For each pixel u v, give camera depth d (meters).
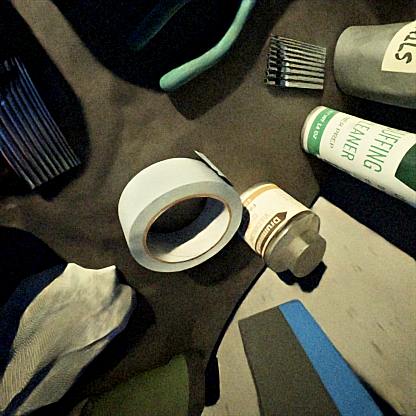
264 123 0.264
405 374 0.258
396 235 0.285
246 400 0.327
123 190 0.218
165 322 0.289
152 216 0.181
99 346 0.220
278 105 0.267
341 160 0.235
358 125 0.231
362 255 0.295
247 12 0.208
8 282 0.194
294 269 0.197
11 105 0.159
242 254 0.315
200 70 0.205
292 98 0.274
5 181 0.174
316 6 0.262
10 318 0.186
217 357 0.365
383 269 0.281
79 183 0.200
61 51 0.173
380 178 0.196
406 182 0.180
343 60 0.276
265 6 0.233
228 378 0.347
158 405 0.272
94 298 0.208
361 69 0.253
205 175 0.203
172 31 0.203
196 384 0.295
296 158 0.304
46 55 0.169
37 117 0.170
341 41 0.281
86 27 0.176
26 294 0.189
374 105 0.382
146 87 0.206
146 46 0.198
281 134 0.280
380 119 0.363
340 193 0.354
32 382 0.196
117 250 0.231
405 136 0.195
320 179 0.346
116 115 0.201
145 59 0.200
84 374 0.250
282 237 0.206
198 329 0.321
